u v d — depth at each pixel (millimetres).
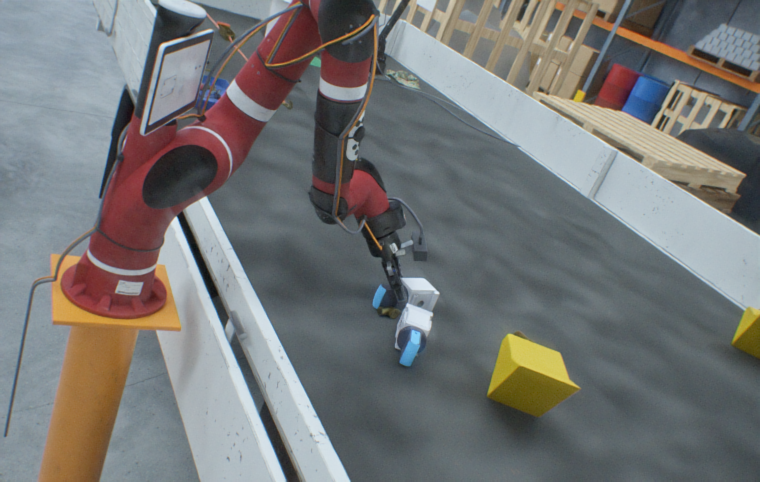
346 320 1574
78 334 1450
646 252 2821
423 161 2887
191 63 1304
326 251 1847
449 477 1227
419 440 1288
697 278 2745
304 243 1845
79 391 1496
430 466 1235
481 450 1324
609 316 2108
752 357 2207
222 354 1405
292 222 1934
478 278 2027
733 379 2008
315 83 3444
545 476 1321
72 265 1477
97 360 1464
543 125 3593
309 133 2699
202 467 1416
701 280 2739
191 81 1345
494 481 1258
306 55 1273
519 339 1508
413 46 4692
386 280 1817
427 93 4170
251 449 1236
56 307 1354
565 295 2136
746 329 2143
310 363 1384
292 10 1368
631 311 2204
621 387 1736
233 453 1298
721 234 2720
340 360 1428
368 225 1585
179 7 1198
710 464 1558
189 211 1915
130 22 2757
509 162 3364
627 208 3104
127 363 1524
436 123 3565
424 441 1291
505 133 3832
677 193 2900
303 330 1479
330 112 1305
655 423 1636
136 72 2592
